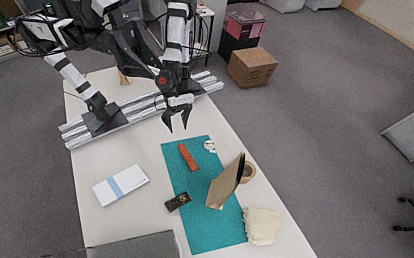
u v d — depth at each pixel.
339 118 1.744
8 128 1.866
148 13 2.765
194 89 0.868
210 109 0.865
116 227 0.630
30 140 1.770
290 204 1.367
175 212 0.645
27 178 1.571
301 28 2.639
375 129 1.668
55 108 1.964
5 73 2.371
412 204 1.220
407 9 2.235
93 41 0.368
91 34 0.372
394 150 1.548
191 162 0.712
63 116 1.899
